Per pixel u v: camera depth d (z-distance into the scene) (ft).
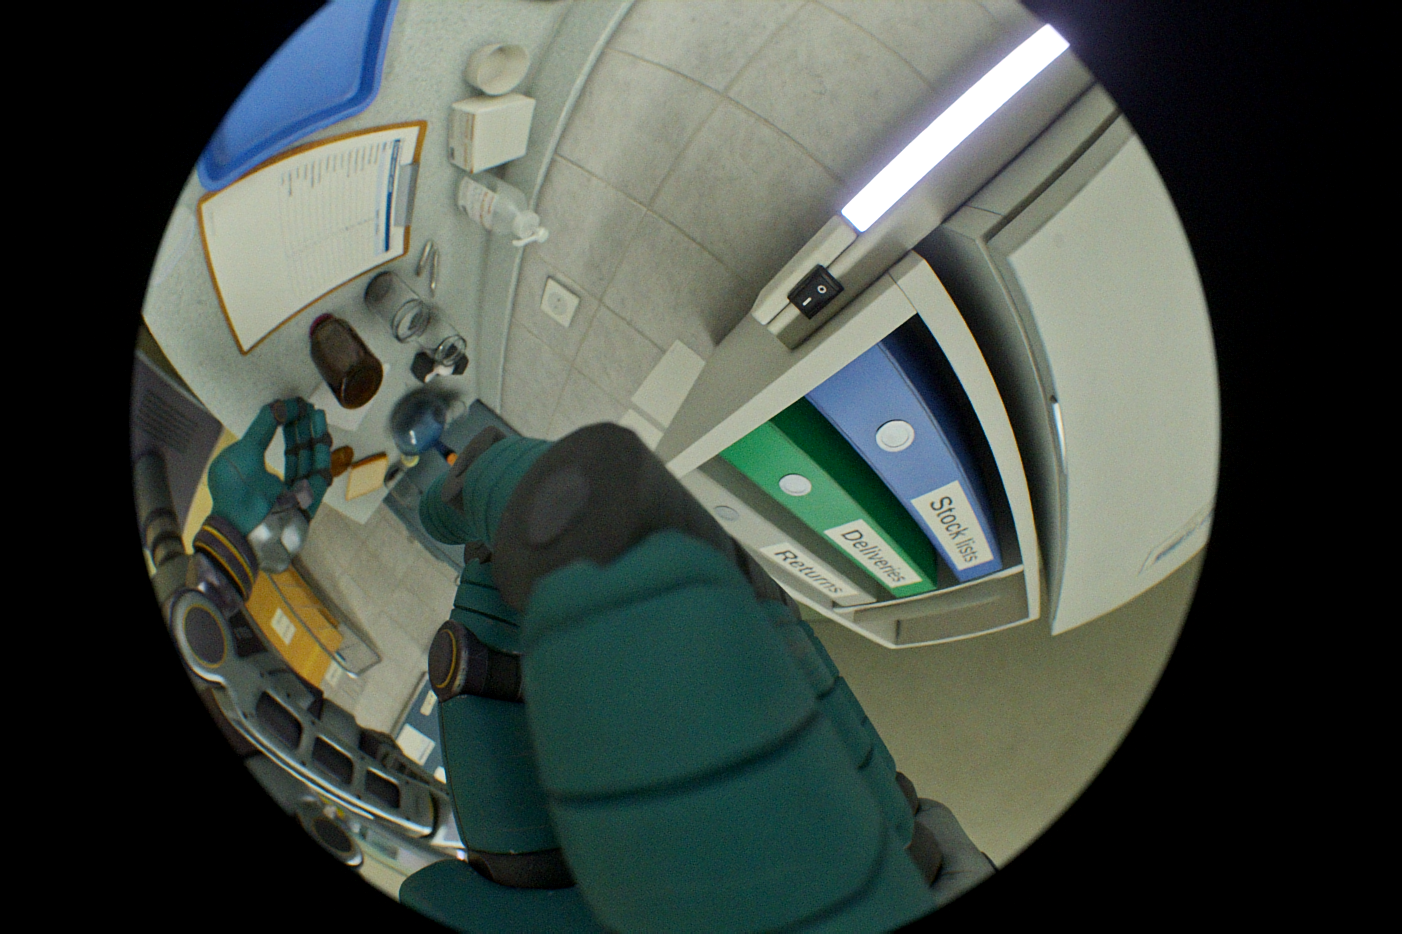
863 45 0.389
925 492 0.561
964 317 0.657
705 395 1.015
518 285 1.921
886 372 0.446
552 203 1.400
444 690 0.196
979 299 0.353
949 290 0.618
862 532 0.740
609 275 1.629
